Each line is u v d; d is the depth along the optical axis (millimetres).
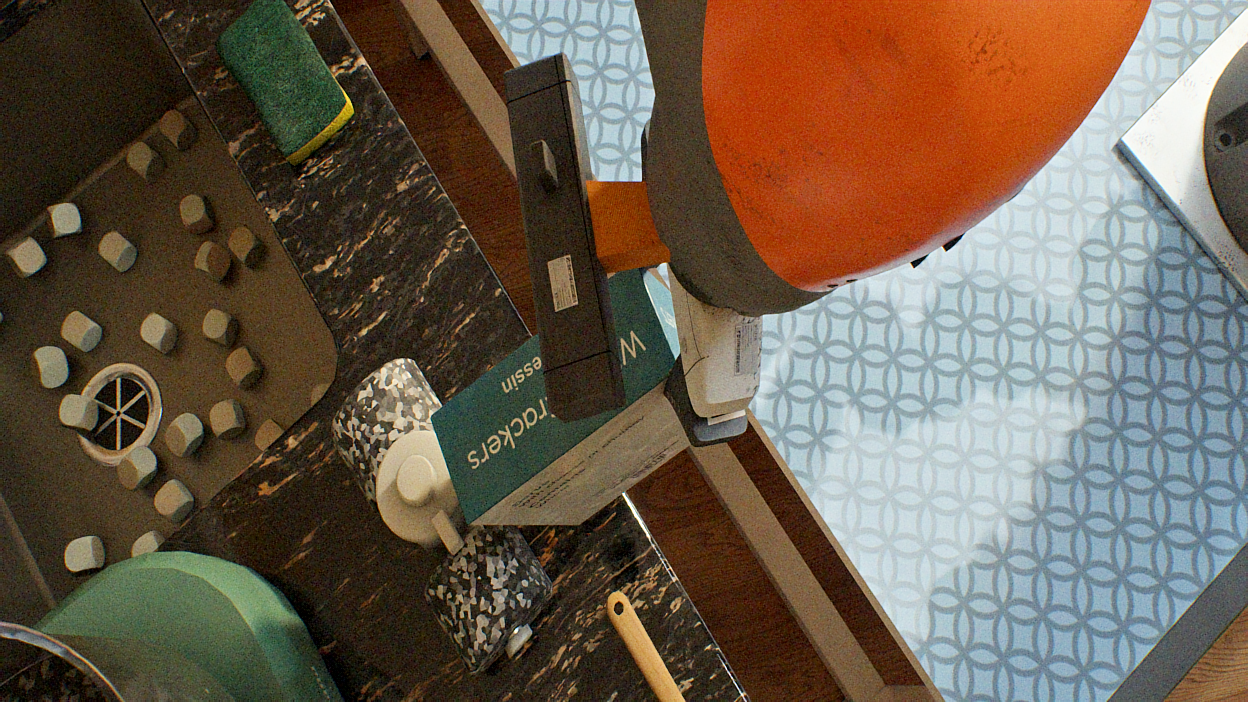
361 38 1916
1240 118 1012
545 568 802
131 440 1050
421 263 857
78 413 1029
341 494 817
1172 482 977
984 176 265
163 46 1052
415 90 1893
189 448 1027
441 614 736
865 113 263
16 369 1068
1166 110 1043
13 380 1065
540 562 803
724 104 293
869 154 269
